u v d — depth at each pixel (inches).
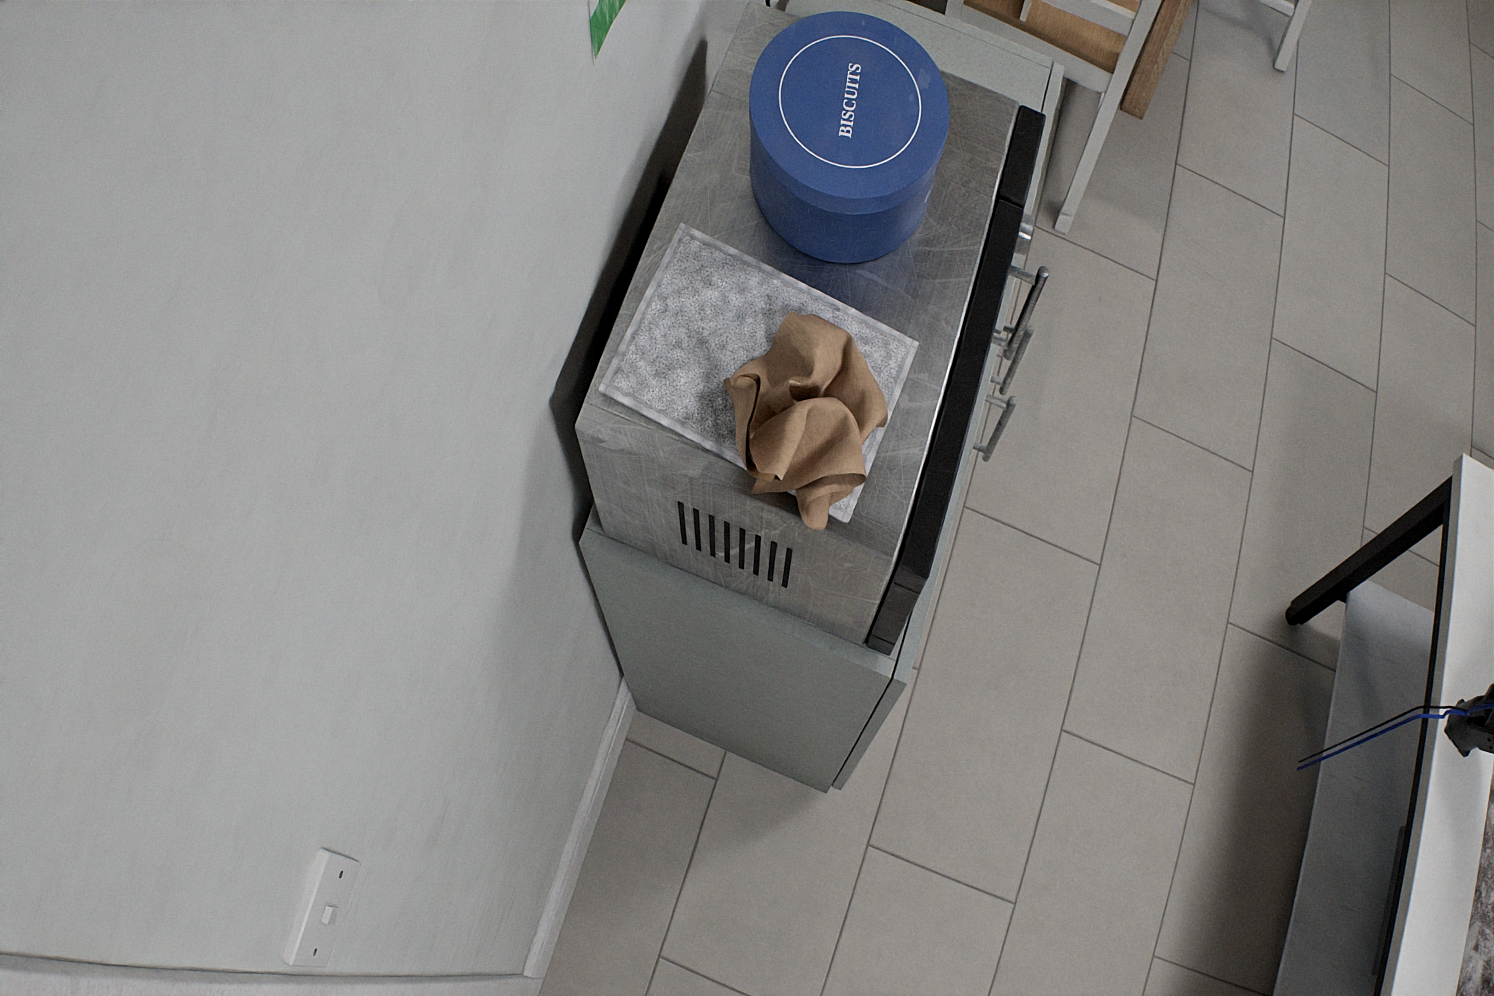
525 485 43.12
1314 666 83.62
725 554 45.77
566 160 36.52
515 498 42.36
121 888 21.25
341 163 22.75
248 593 24.20
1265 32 101.97
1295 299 93.03
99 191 15.39
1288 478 88.17
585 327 44.67
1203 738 82.12
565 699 61.33
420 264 28.28
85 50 13.95
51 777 17.95
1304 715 82.50
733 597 50.14
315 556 27.17
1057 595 85.34
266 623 25.45
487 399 36.27
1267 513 87.28
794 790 81.25
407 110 24.85
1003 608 85.05
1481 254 95.27
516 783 55.54
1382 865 70.19
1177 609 85.01
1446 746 54.18
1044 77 58.31
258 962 29.52
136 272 17.01
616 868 79.60
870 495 39.93
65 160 14.35
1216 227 94.93
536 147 33.56
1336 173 97.20
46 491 16.13
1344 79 100.72
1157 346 91.41
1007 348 50.14
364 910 37.76
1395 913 53.57
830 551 40.76
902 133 39.39
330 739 31.12
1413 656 74.51
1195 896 78.71
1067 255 93.73
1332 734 72.98
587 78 35.87
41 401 15.43
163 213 17.26
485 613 42.75
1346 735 72.94
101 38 14.20
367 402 27.68
